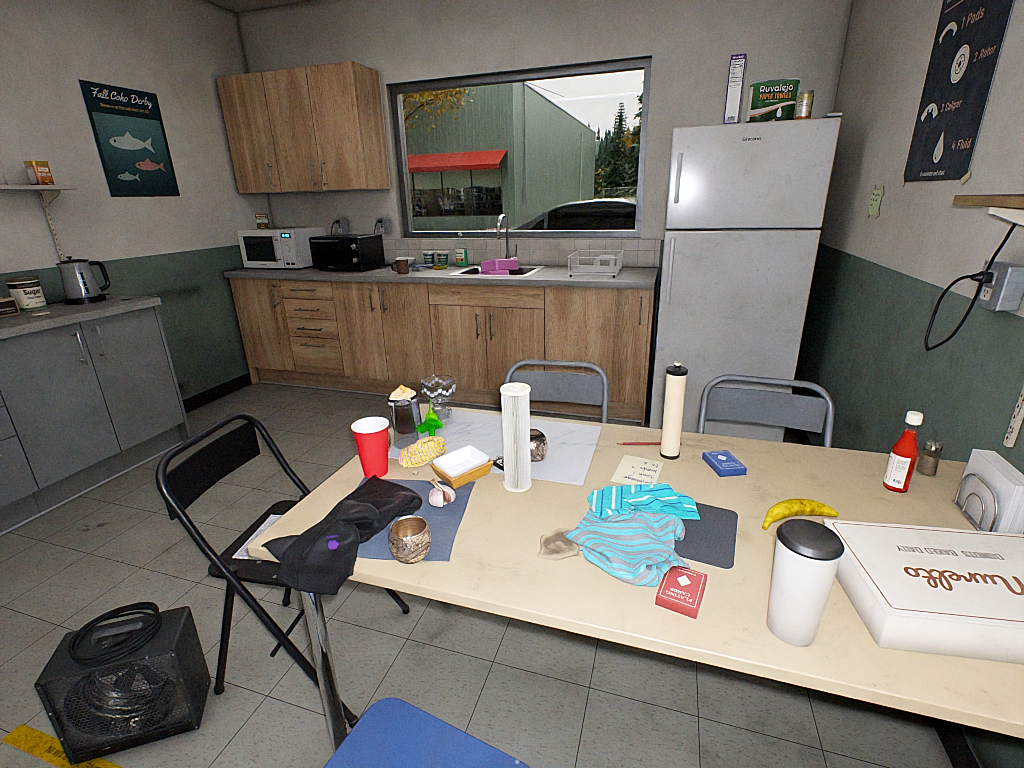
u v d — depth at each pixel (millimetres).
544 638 1662
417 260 3875
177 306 3421
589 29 3024
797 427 1687
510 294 3127
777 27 2748
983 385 1278
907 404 1663
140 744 1362
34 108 2582
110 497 2543
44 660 1634
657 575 870
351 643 1664
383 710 969
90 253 2884
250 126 3577
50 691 1248
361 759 885
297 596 1869
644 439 1389
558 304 3053
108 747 1335
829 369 2478
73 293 2613
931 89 1677
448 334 3357
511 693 1482
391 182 3738
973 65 1440
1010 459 1157
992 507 960
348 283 3467
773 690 1468
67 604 1863
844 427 2211
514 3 3101
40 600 1886
